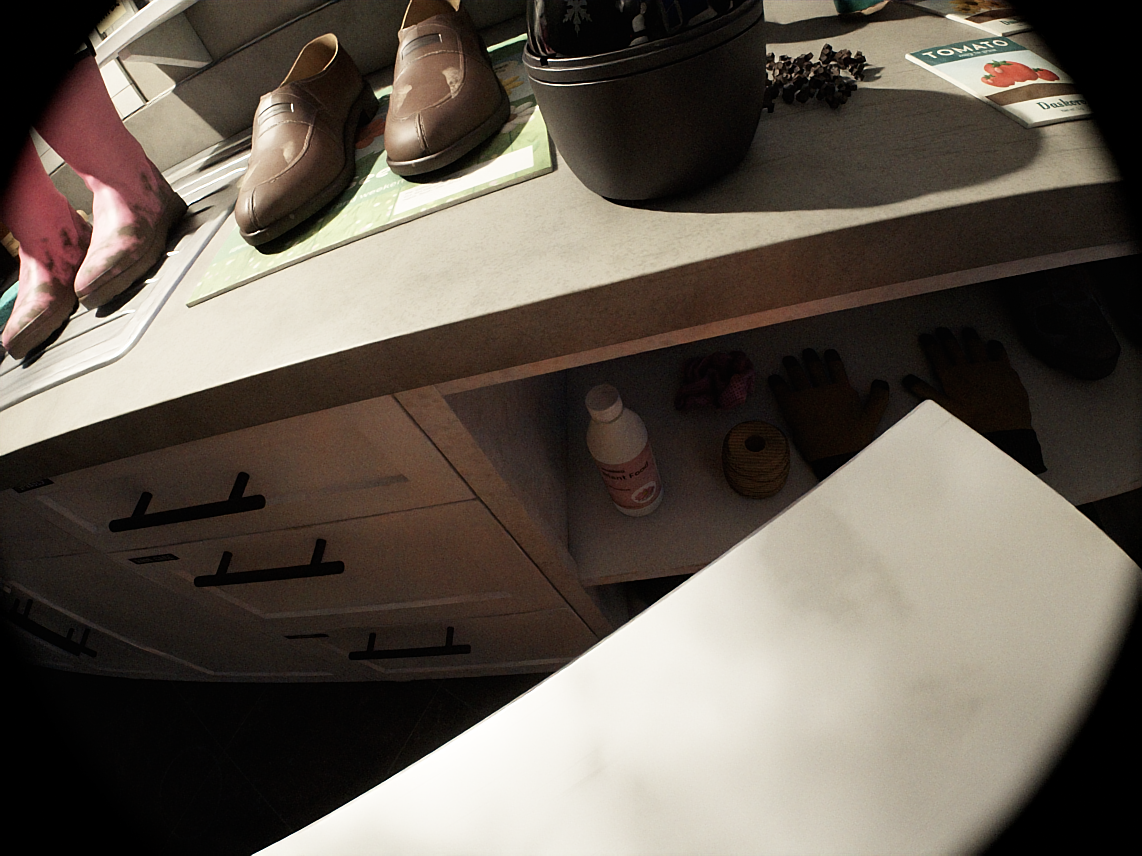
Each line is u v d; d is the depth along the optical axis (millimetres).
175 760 1114
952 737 116
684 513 606
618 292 249
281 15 642
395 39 660
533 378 617
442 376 293
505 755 146
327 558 564
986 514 145
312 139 402
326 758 1034
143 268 472
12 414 397
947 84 271
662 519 610
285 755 1060
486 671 924
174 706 1209
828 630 141
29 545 556
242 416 319
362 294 306
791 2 416
